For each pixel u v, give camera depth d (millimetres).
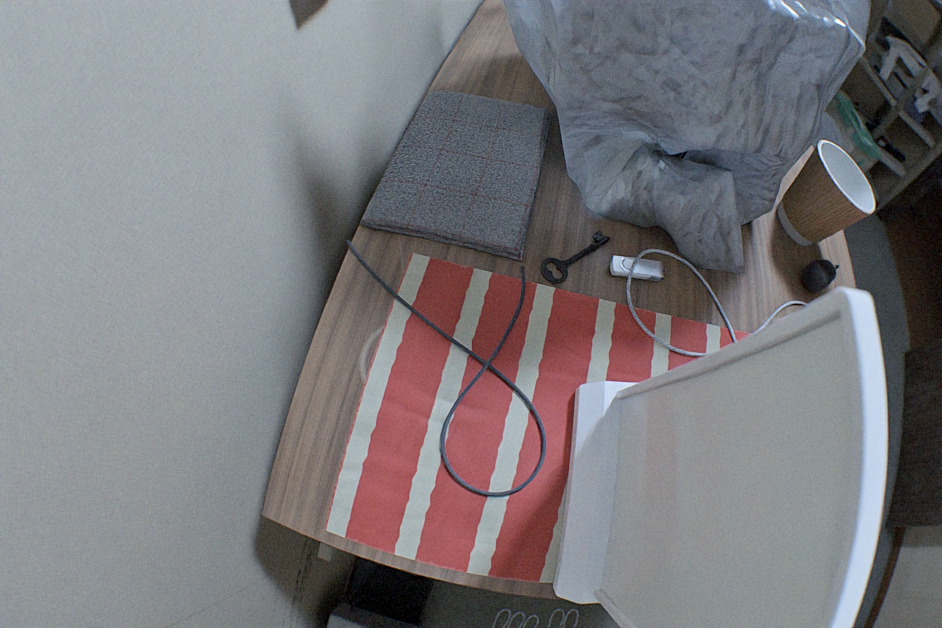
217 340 253
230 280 258
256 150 248
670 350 296
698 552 115
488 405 280
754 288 320
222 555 256
